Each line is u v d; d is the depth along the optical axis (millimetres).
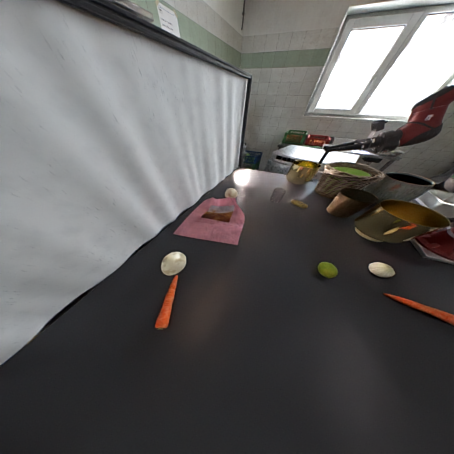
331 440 244
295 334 356
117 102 306
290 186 1002
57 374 294
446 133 1727
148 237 570
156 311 387
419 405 276
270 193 915
